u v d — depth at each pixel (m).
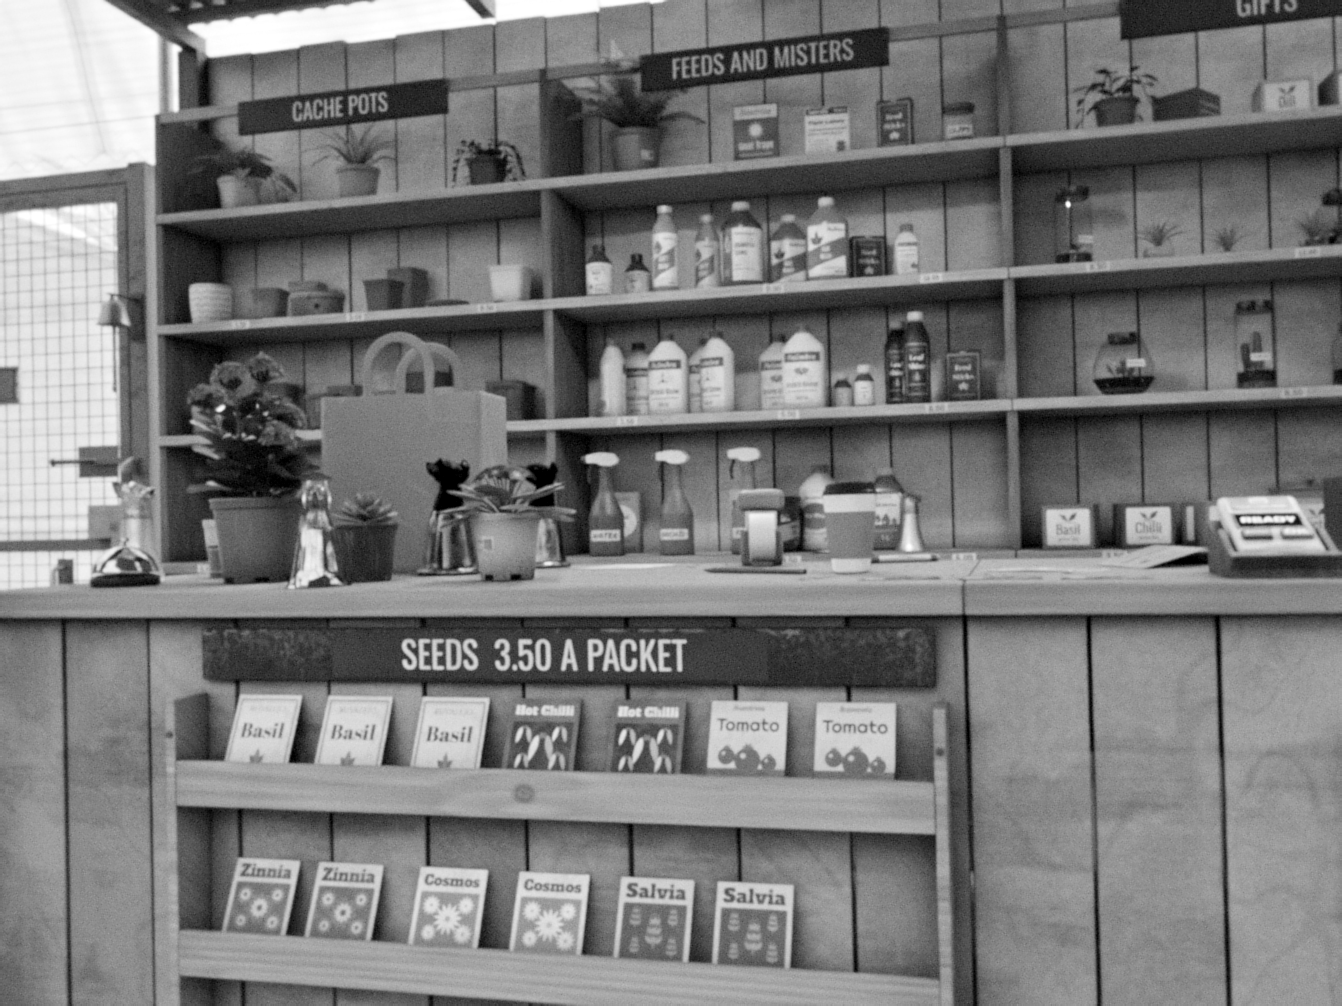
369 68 3.703
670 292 3.177
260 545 1.659
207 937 1.465
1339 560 1.238
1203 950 1.265
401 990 1.405
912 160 3.082
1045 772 1.302
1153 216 3.164
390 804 1.410
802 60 3.096
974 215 3.271
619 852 1.413
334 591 1.470
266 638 1.510
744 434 3.417
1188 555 1.574
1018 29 3.252
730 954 1.347
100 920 1.580
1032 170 3.199
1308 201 3.079
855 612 1.321
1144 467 3.164
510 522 1.566
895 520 3.196
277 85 3.775
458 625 1.465
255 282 3.790
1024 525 3.238
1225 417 3.122
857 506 1.552
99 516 3.931
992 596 1.287
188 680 1.550
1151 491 3.159
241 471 1.655
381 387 3.685
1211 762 1.265
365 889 1.474
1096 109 3.047
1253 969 1.251
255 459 1.657
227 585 1.627
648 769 1.370
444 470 1.775
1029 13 2.977
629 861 1.412
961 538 3.272
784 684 1.356
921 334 3.074
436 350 2.042
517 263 3.584
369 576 1.630
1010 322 2.981
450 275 3.630
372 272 3.695
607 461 3.192
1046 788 1.301
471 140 3.442
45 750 1.600
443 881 1.456
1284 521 1.322
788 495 3.384
